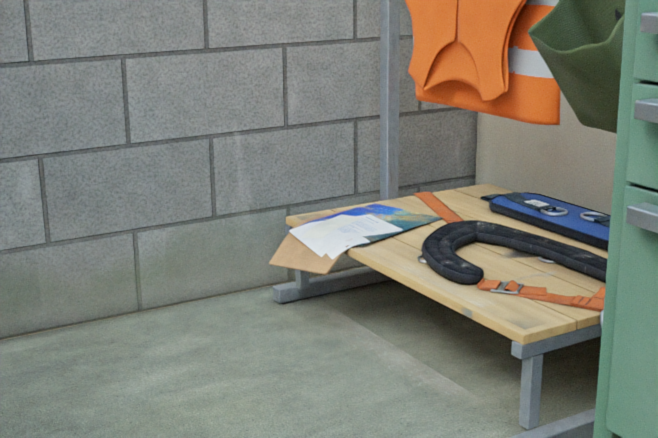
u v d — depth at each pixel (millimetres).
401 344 2048
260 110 2279
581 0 1707
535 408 1596
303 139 2358
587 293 1719
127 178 2149
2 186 2010
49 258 2100
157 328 2145
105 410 1765
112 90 2083
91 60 2043
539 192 2447
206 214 2272
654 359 1286
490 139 2586
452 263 1812
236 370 1929
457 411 1750
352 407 1770
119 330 2136
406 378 1886
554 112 1872
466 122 2607
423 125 2535
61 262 2116
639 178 1262
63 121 2044
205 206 2265
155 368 1941
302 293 2303
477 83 1977
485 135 2602
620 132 1308
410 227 2109
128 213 2170
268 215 2359
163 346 2048
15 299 2082
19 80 1976
